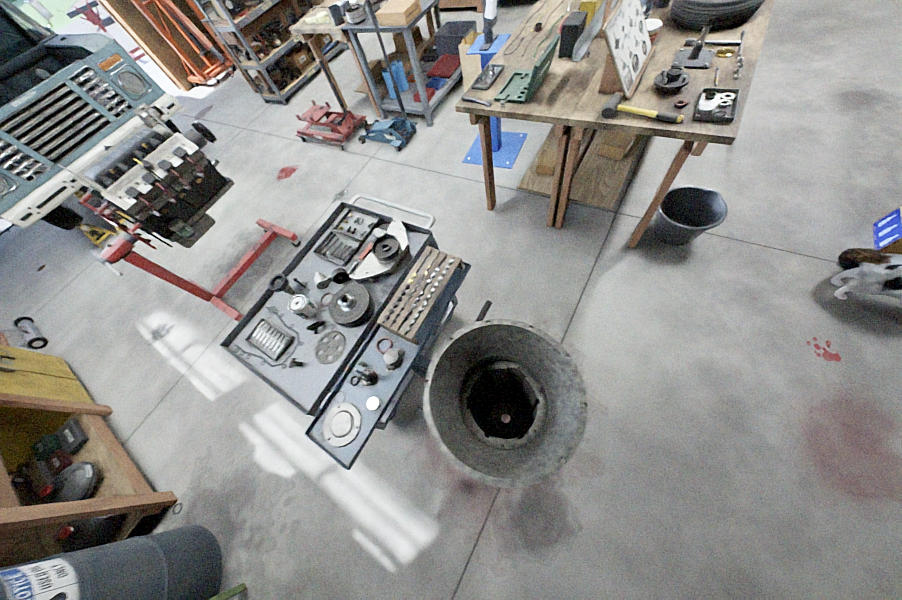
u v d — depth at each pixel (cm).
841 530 118.3
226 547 163.9
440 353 83.2
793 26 263.5
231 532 167.0
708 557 122.7
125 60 303.8
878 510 118.7
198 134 174.7
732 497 129.6
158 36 470.1
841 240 170.0
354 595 141.9
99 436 199.1
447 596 134.5
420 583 138.7
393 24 242.0
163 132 179.3
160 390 225.0
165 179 168.2
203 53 482.6
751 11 142.3
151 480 192.2
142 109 183.0
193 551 152.9
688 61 141.4
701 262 181.5
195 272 282.3
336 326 119.1
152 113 168.0
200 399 213.4
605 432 151.0
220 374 219.9
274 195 314.3
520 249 214.6
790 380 144.6
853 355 143.9
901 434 127.5
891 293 138.6
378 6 262.6
